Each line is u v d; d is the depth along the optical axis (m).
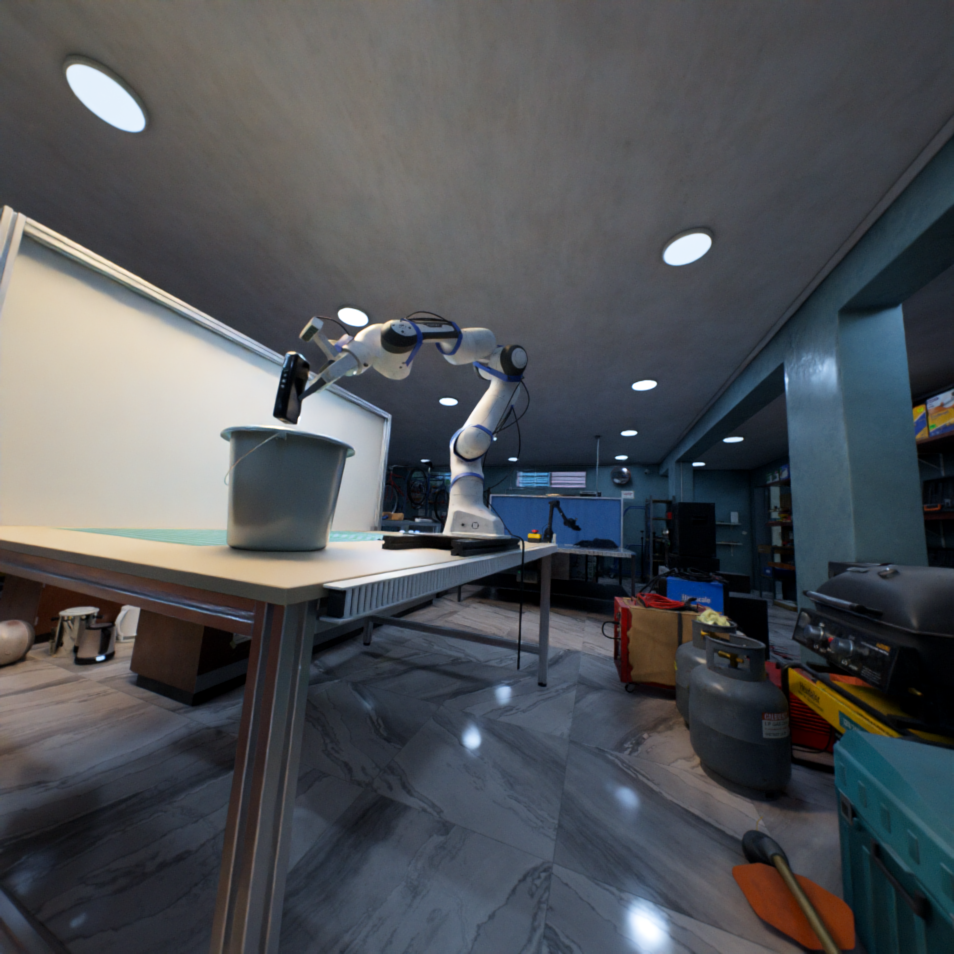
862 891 0.771
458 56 1.162
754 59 1.128
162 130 1.441
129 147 1.517
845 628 1.170
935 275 1.605
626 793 1.187
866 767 0.781
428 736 1.442
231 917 0.357
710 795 1.201
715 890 0.876
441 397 4.280
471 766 1.277
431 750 1.354
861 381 1.815
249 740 0.373
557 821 1.057
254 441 0.711
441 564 0.686
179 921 0.745
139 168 1.609
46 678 1.737
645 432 5.257
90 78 1.257
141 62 1.225
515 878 0.877
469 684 1.937
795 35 1.070
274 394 1.811
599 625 3.336
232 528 0.720
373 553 0.805
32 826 0.943
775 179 1.496
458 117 1.336
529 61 1.164
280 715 0.374
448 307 2.507
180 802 1.047
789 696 1.431
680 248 1.848
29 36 1.173
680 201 1.618
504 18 1.069
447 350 1.065
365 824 1.008
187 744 1.308
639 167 1.479
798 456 2.232
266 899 0.369
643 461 7.311
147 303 1.313
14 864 0.842
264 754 0.361
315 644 2.208
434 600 4.014
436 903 0.809
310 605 0.410
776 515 6.351
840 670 1.337
